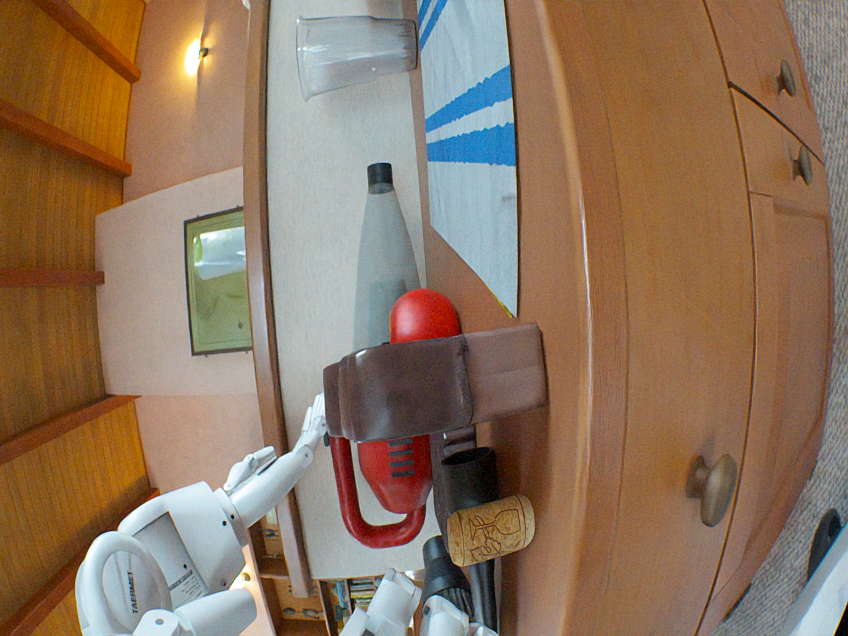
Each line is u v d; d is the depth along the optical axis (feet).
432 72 1.042
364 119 1.698
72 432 7.614
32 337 6.088
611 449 0.365
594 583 0.368
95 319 9.818
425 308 0.962
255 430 12.319
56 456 6.497
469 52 0.651
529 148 0.463
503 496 0.669
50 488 5.821
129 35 10.905
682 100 0.417
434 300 0.983
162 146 11.954
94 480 8.339
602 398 0.363
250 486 0.989
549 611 0.417
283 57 1.669
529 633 0.485
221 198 10.270
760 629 0.686
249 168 1.598
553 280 0.431
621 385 0.365
